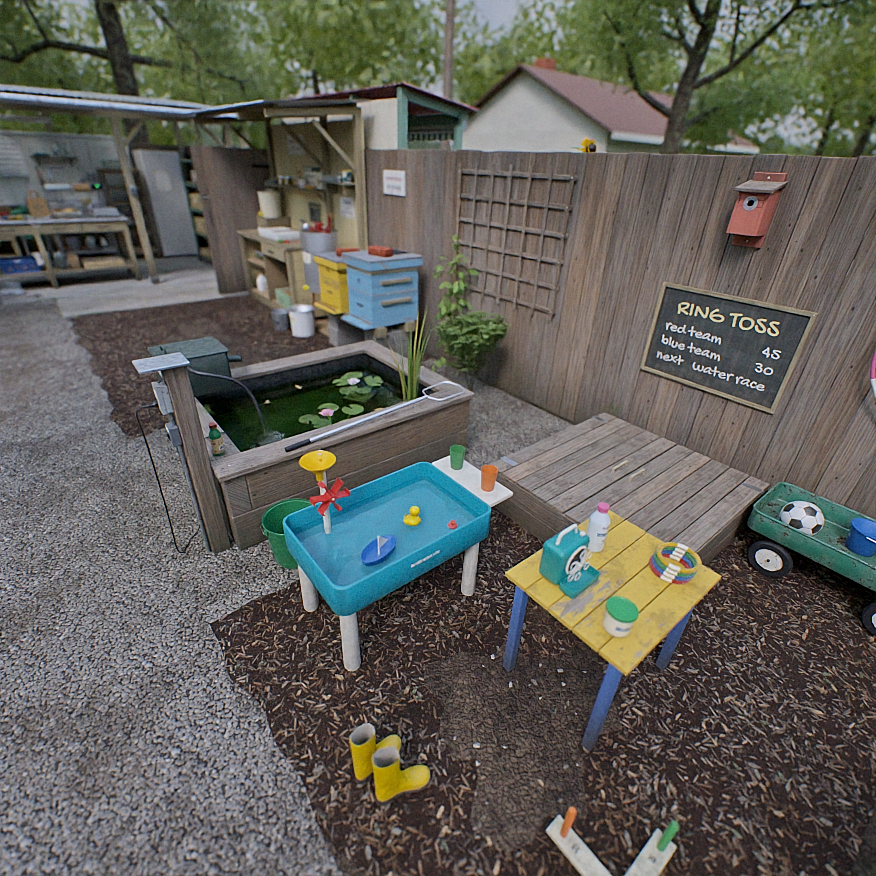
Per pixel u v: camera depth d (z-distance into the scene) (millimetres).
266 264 5927
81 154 7996
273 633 2006
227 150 5936
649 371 3062
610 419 3252
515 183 3453
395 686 1823
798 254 2308
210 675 1834
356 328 5069
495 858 1383
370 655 1933
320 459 1763
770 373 2543
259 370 3209
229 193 6145
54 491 2774
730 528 2437
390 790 1454
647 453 2879
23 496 2725
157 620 2039
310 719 1705
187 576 2256
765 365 2550
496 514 2739
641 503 2446
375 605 2150
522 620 1756
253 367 3250
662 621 1493
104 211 6764
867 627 2105
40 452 3113
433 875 1345
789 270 2354
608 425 3175
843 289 2217
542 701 1793
